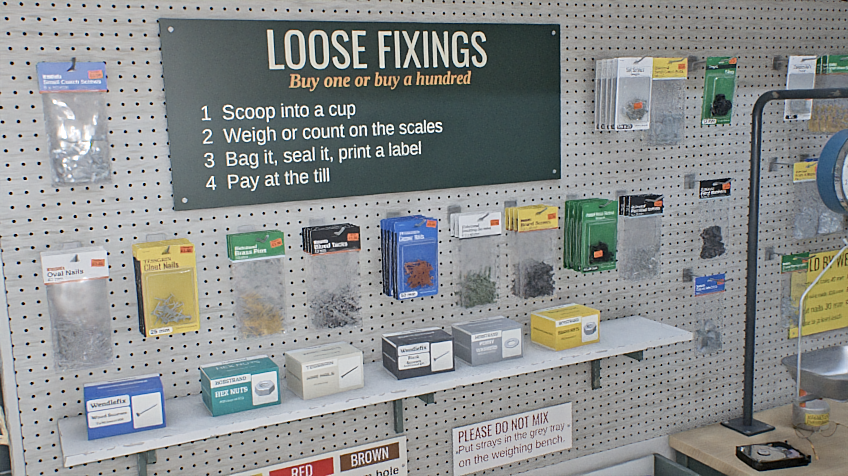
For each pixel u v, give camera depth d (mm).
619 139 2069
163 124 1583
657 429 2253
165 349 1639
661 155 2135
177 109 1582
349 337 1812
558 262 2035
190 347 1660
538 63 1925
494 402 2004
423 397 1727
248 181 1660
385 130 1777
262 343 1726
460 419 1967
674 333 1988
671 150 2148
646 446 2243
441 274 1894
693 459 2220
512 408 2030
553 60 1942
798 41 2297
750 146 2269
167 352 1642
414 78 1791
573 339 1895
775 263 2372
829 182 1885
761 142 2286
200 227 1638
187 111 1590
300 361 1615
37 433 1555
